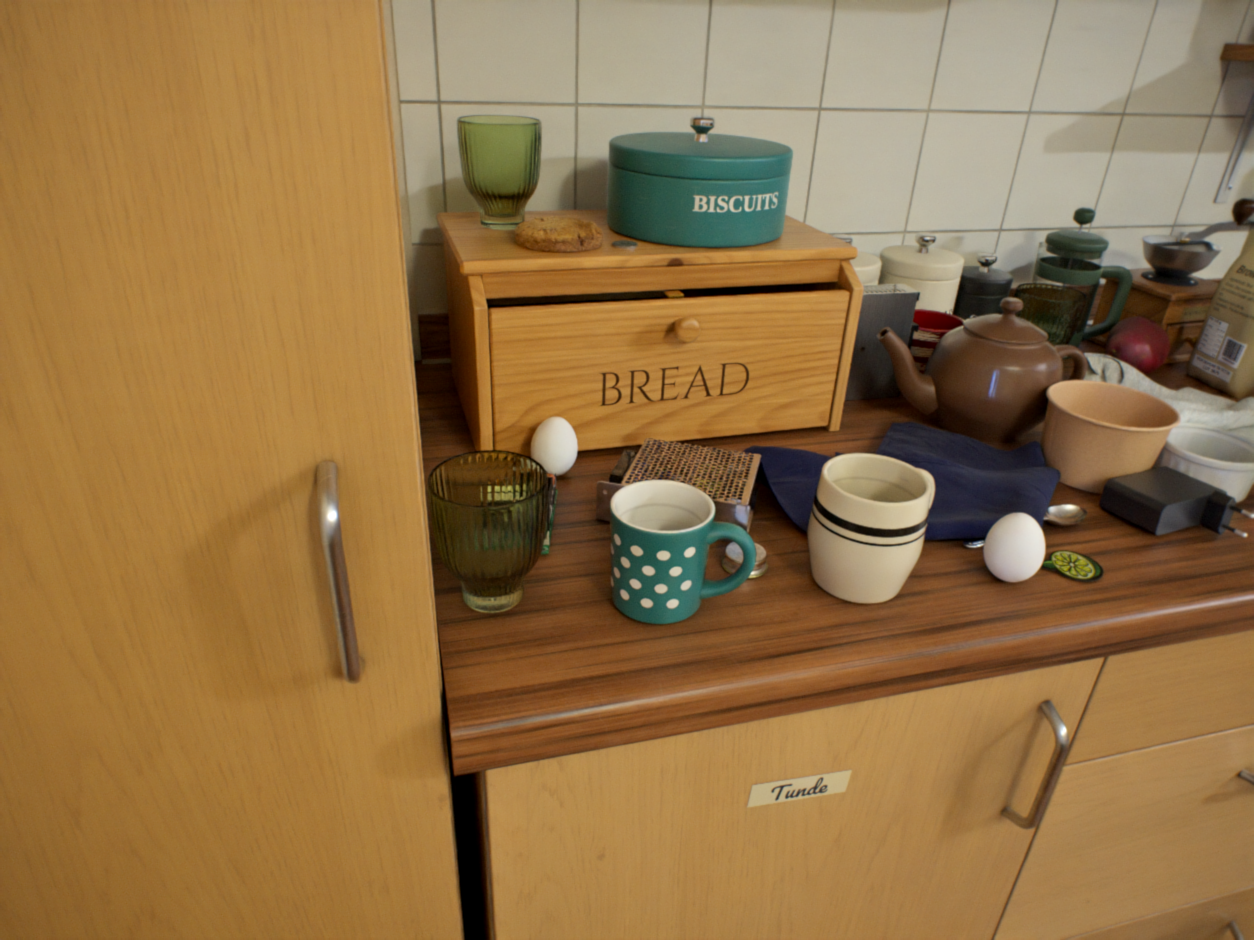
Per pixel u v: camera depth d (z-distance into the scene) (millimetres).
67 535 402
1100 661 677
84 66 319
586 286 767
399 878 576
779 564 669
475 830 757
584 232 773
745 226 798
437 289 989
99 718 454
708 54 947
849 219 1089
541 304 859
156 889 522
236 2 322
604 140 960
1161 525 718
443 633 579
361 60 342
